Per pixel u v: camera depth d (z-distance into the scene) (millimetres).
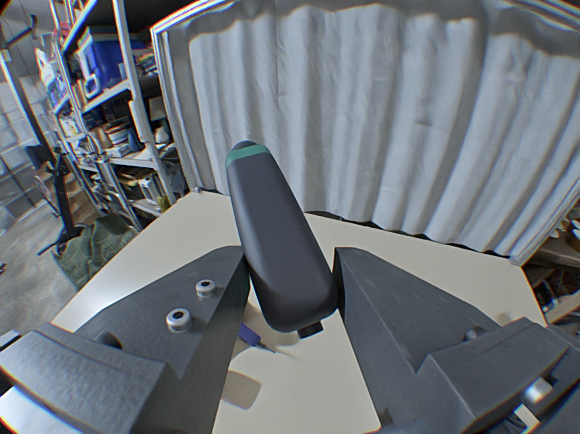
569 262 389
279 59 435
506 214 416
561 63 152
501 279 428
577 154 227
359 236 619
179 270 62
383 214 623
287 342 365
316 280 72
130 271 483
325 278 73
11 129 1503
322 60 404
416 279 61
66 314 319
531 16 137
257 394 275
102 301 383
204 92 558
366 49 347
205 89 548
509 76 239
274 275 72
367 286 58
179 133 682
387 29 301
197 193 847
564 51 134
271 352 346
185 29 427
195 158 774
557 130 229
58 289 1106
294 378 303
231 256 78
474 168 403
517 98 256
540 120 248
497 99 282
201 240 606
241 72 475
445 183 486
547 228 341
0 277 954
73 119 1105
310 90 458
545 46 157
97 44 591
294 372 313
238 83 506
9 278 996
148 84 955
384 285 58
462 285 438
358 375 302
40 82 1758
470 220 500
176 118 641
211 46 447
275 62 441
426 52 301
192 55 484
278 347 356
